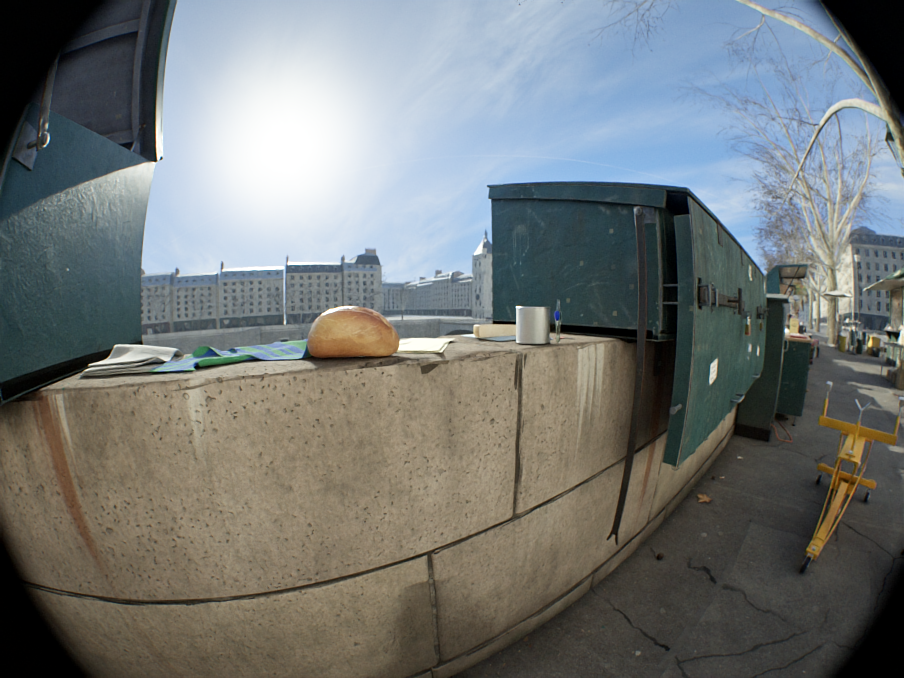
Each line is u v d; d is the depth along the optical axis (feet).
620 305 2.661
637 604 2.624
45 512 0.507
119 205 1.375
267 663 1.202
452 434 1.809
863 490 2.485
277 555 1.299
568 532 2.593
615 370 2.669
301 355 1.749
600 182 2.604
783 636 1.251
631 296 2.559
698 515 3.990
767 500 3.729
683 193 2.015
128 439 0.895
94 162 0.872
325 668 1.423
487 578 2.107
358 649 1.561
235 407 1.191
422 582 1.794
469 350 1.996
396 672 1.740
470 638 2.112
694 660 1.603
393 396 1.601
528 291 3.617
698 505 4.253
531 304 3.594
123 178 1.333
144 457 0.940
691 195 1.995
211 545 1.107
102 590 0.653
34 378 0.555
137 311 1.960
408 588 1.740
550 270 3.317
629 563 3.347
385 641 1.670
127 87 1.123
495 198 3.865
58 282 0.759
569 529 2.594
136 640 0.697
